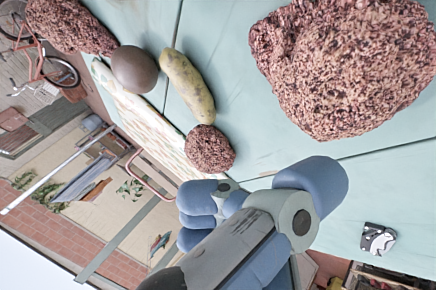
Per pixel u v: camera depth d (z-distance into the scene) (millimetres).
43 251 3893
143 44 234
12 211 3660
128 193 4395
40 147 3745
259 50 132
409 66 79
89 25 233
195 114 242
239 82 200
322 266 3628
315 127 102
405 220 224
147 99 363
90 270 1776
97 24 238
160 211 5203
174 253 2237
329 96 92
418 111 127
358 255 394
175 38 201
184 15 168
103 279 1850
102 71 332
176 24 183
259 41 125
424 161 152
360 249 365
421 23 71
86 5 231
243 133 273
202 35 176
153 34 210
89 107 4108
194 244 82
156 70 245
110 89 356
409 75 82
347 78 83
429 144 139
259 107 213
